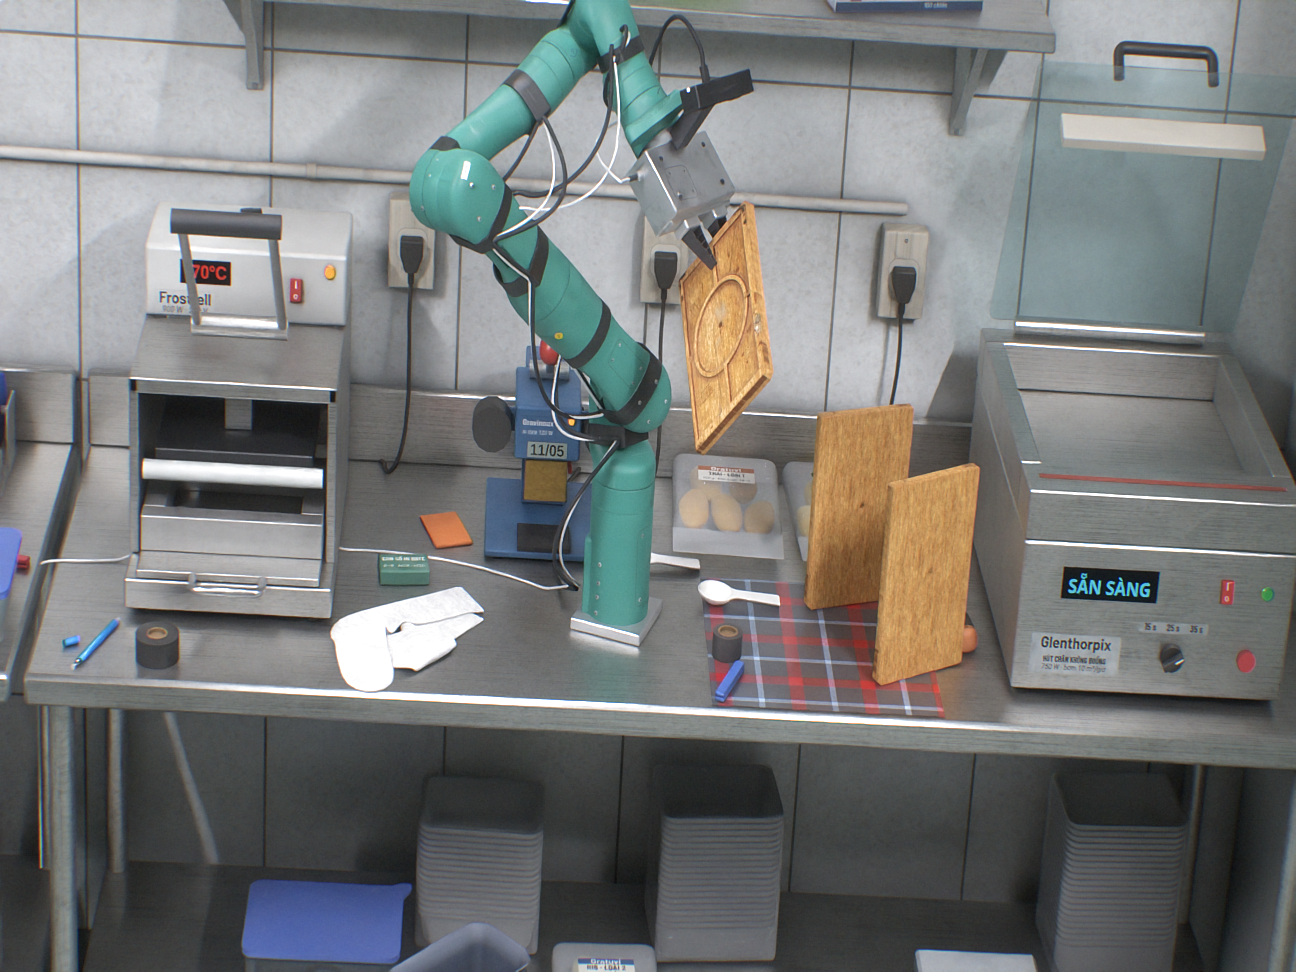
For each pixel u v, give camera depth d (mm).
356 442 4666
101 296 4593
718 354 3919
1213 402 4571
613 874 4965
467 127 3945
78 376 4634
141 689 4076
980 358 4562
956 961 4764
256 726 4846
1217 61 4240
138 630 4117
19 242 4559
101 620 4200
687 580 4433
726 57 4512
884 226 4593
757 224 4601
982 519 4492
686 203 3962
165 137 4514
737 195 4568
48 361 4624
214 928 4739
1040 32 4294
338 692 4093
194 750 4855
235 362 4233
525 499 4427
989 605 4442
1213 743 4175
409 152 4539
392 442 4669
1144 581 4166
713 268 3983
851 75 4530
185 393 4179
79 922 4950
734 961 4774
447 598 4316
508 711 4111
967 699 4205
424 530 4500
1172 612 4184
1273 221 4637
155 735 4843
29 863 4849
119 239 4564
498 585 4375
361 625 4211
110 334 4614
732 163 4567
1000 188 4599
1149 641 4197
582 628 4276
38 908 4746
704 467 4641
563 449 4394
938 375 4697
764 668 4230
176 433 4262
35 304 4593
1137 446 4418
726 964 4766
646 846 4950
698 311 3989
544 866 4954
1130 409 4526
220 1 4449
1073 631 4187
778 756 4906
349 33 4474
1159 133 4235
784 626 4336
